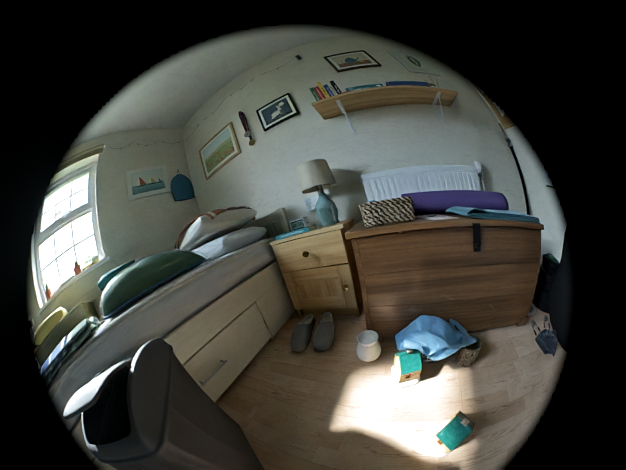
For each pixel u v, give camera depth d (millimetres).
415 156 587
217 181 1196
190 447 135
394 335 614
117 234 728
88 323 256
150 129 625
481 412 180
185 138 1037
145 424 94
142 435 75
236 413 499
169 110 543
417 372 400
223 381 586
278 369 689
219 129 899
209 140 970
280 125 770
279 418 457
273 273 948
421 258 445
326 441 343
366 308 619
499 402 151
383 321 612
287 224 1095
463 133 304
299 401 510
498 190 366
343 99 438
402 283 512
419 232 412
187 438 148
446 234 370
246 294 763
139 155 681
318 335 748
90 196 413
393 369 495
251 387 620
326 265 793
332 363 639
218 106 743
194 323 524
